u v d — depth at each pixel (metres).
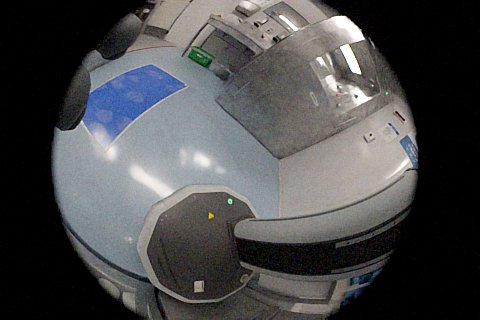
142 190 0.349
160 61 0.620
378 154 0.324
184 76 0.802
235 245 0.290
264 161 1.158
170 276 0.125
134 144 0.376
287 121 0.952
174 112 0.609
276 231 0.208
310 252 0.127
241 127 1.103
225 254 0.266
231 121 1.021
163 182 0.437
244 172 0.863
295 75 0.575
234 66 1.334
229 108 0.988
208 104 0.884
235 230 0.307
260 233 0.237
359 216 0.077
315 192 0.827
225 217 0.333
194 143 0.645
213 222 0.298
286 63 0.517
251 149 1.066
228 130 0.931
